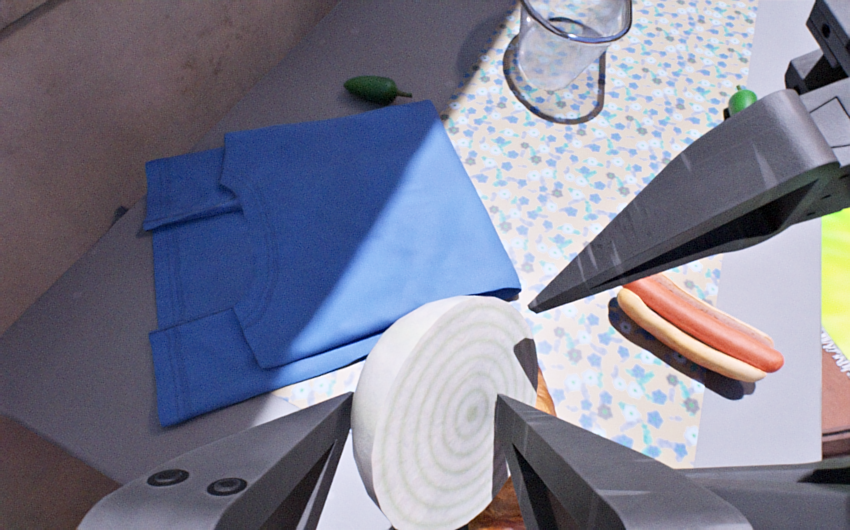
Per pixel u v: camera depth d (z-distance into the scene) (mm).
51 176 383
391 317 343
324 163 433
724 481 96
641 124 491
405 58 531
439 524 127
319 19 642
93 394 324
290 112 478
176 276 372
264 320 349
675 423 331
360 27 558
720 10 611
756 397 345
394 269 376
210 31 476
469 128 476
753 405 341
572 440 96
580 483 79
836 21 100
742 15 607
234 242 391
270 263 380
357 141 447
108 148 421
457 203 409
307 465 99
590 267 118
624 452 89
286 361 331
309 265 378
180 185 417
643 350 359
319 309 354
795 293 393
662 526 64
